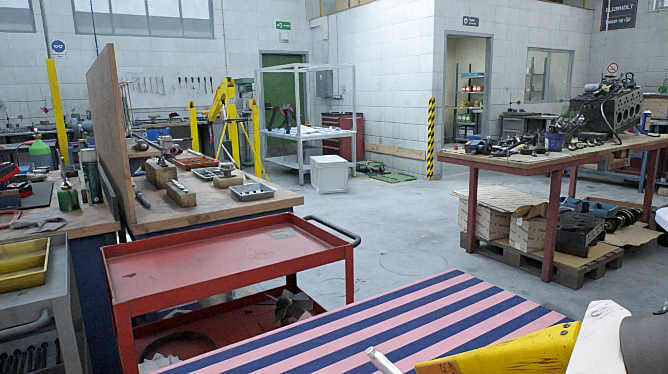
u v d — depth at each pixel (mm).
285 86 8515
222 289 1140
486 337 875
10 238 1448
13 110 6072
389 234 3926
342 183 5592
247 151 7972
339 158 5769
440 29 5791
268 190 1884
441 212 4587
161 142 2729
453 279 1148
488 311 978
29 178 2394
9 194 1810
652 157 3506
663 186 5095
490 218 3240
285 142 8742
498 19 6395
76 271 1632
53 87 4395
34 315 972
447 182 6060
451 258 3331
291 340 883
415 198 5207
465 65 10496
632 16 7264
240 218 1720
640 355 186
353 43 7315
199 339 1477
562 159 2656
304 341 878
